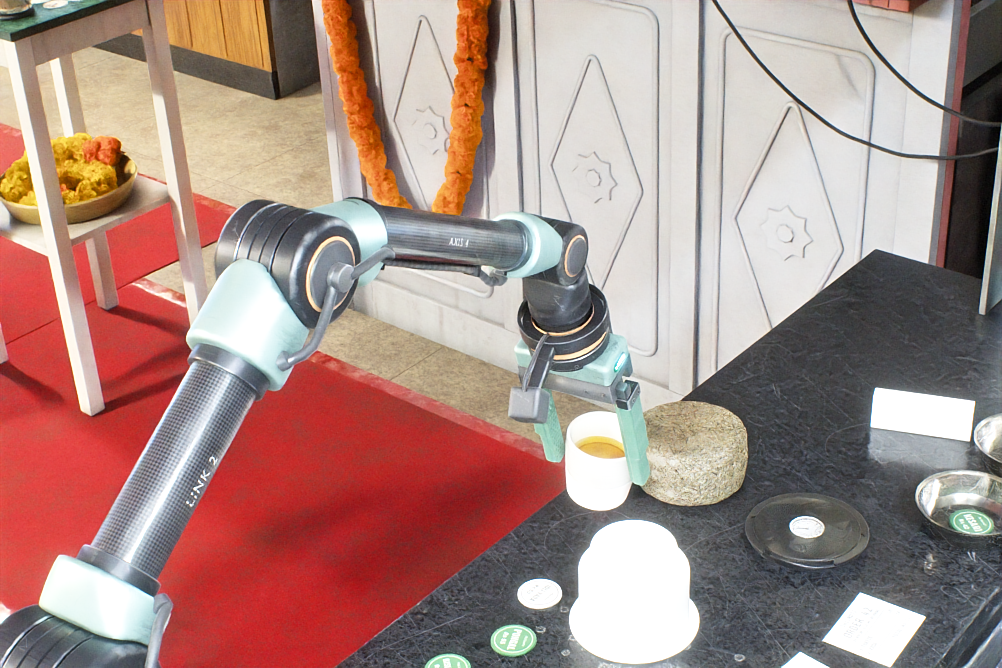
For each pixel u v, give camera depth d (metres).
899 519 1.409
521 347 1.210
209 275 4.154
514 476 3.282
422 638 1.300
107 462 3.399
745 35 2.859
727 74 2.922
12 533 3.189
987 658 1.411
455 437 3.420
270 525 3.173
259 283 0.842
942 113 2.649
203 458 0.824
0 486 3.338
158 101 3.460
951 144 2.716
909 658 1.251
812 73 2.800
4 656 0.781
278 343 0.841
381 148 3.588
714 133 2.999
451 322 3.721
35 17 3.159
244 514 3.210
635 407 1.222
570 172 3.287
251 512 3.215
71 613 0.792
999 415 1.495
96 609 0.784
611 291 3.354
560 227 1.119
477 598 1.342
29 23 3.127
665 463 1.421
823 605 1.312
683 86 2.982
